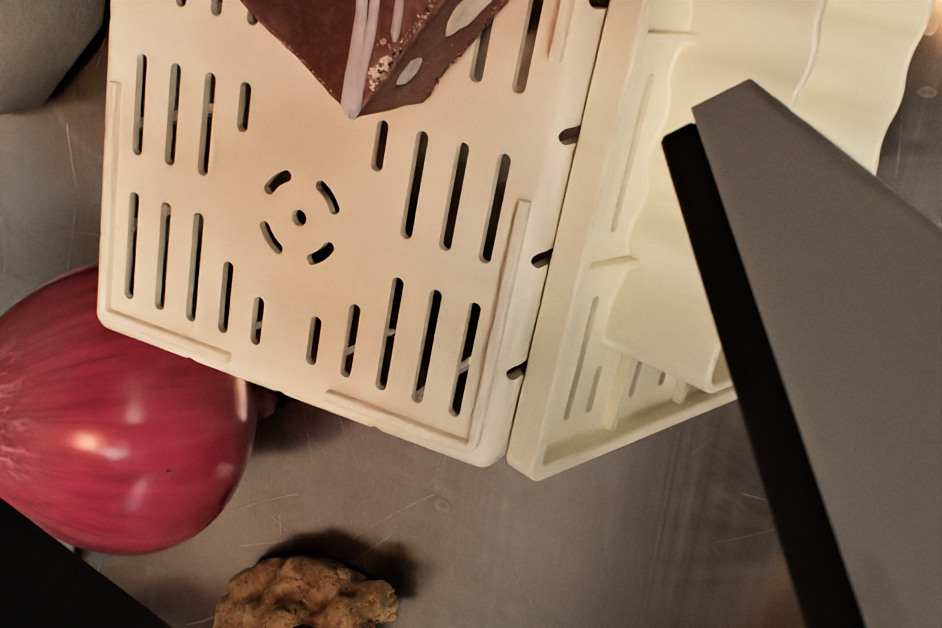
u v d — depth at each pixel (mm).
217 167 206
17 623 72
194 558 360
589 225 183
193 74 201
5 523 74
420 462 311
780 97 177
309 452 326
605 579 299
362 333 205
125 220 219
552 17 171
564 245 187
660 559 290
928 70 227
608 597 300
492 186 185
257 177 203
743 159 50
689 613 291
